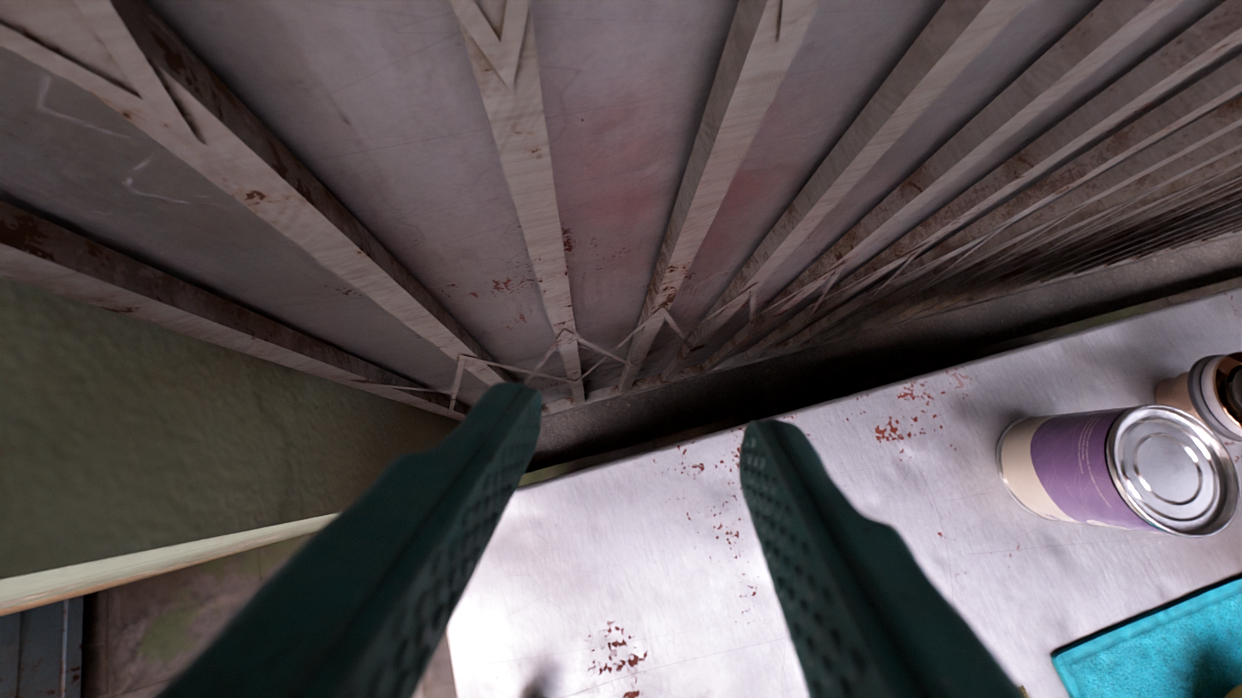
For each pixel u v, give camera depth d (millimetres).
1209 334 377
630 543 311
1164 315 379
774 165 308
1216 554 331
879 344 1301
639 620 299
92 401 227
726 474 327
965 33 199
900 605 52
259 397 347
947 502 330
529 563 305
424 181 232
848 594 53
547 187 225
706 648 297
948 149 330
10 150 161
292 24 146
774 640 301
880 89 248
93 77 122
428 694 922
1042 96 268
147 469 246
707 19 185
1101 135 409
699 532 316
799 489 74
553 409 1031
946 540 323
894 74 237
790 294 599
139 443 245
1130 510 261
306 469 382
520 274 365
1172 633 312
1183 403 339
